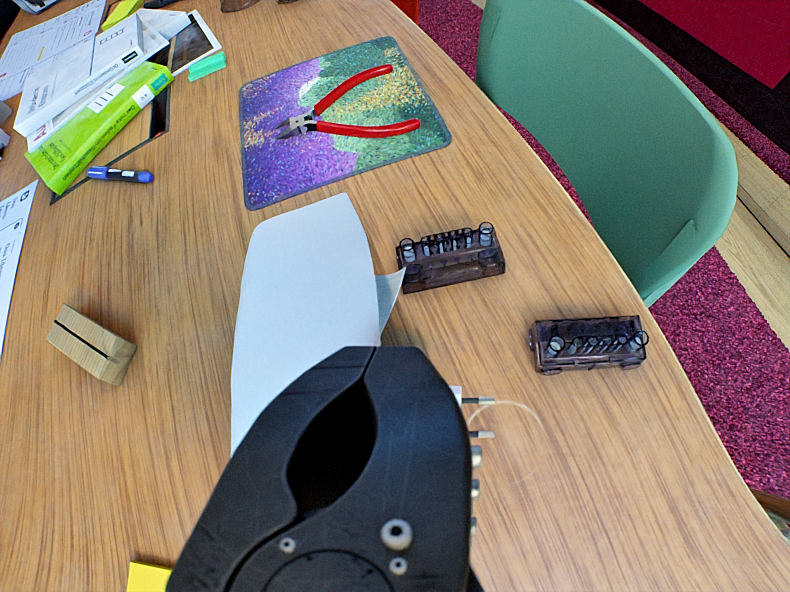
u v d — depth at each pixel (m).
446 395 0.117
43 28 0.833
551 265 0.295
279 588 0.067
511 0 0.460
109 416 0.297
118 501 0.264
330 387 0.126
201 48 0.541
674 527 0.202
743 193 1.060
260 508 0.085
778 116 0.786
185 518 0.253
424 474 0.090
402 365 0.137
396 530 0.075
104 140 0.467
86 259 0.383
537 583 0.205
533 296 0.287
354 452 0.136
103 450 0.284
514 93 0.555
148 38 0.550
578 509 0.221
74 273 0.378
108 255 0.378
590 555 0.206
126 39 0.526
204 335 0.316
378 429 0.105
